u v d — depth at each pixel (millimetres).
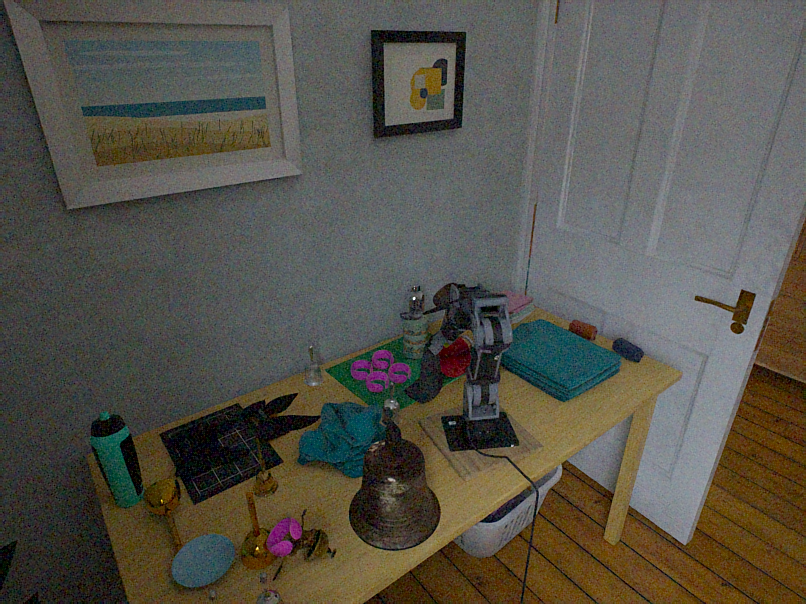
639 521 2049
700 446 1779
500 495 1175
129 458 1105
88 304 1212
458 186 1806
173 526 1073
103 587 1505
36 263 1119
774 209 1411
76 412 1283
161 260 1278
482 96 1727
